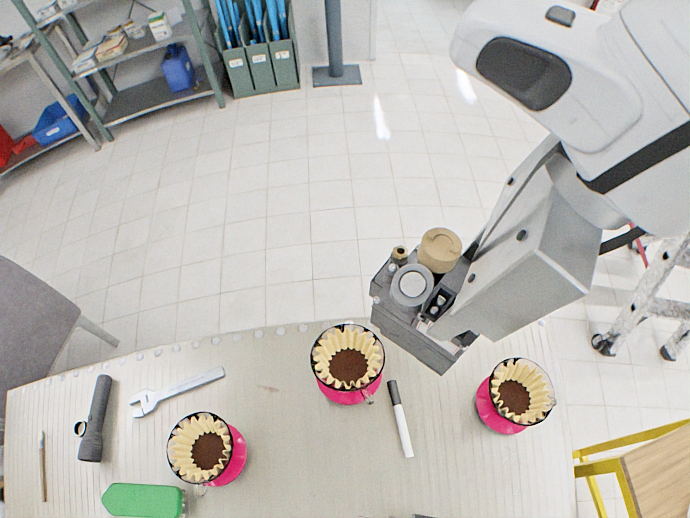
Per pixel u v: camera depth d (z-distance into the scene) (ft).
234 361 1.982
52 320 3.182
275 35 3.228
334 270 4.498
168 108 4.407
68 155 4.417
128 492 1.854
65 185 4.438
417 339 0.997
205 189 4.462
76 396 1.987
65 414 1.989
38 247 4.468
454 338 0.870
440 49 4.370
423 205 4.476
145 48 2.713
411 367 1.983
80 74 2.713
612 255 4.481
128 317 4.506
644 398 4.528
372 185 4.466
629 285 4.491
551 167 0.358
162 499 1.855
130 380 1.986
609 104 0.199
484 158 4.449
